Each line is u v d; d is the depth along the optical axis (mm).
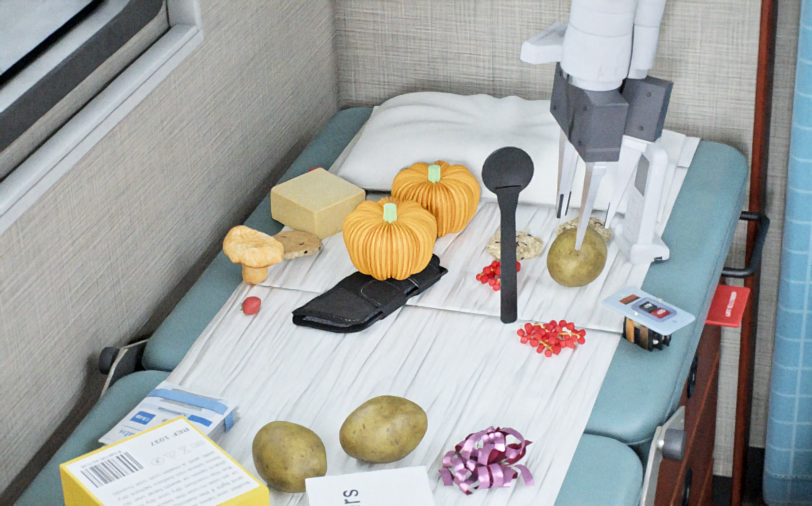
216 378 2144
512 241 2171
